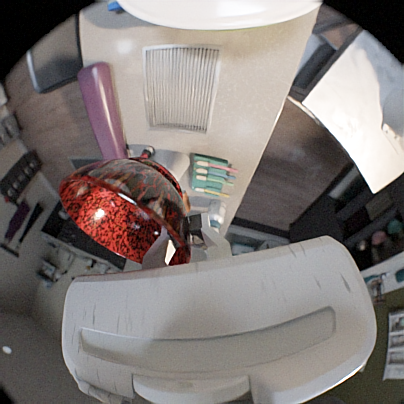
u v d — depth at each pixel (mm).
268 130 268
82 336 56
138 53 130
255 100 215
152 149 357
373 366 345
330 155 812
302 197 1281
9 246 983
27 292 1349
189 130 307
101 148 308
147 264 88
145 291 69
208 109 279
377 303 491
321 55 194
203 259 2579
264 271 66
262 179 1236
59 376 655
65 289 1851
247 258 72
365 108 136
